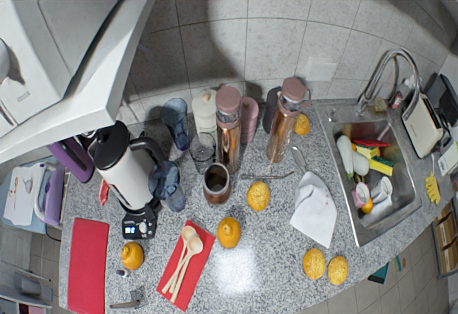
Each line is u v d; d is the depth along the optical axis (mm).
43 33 89
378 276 1122
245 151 633
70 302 384
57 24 106
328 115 691
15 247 904
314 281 448
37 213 440
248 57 565
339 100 742
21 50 72
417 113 572
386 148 727
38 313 757
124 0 261
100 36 204
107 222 524
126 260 420
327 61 568
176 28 457
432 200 486
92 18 167
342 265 428
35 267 1087
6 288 543
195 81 608
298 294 437
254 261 484
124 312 408
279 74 629
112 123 155
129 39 189
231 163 542
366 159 660
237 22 471
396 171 660
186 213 545
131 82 556
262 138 655
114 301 418
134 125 692
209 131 580
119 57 171
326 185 573
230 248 501
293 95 399
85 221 515
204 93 560
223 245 468
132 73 531
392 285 1056
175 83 599
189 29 467
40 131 134
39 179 476
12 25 52
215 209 550
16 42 64
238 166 602
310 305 419
